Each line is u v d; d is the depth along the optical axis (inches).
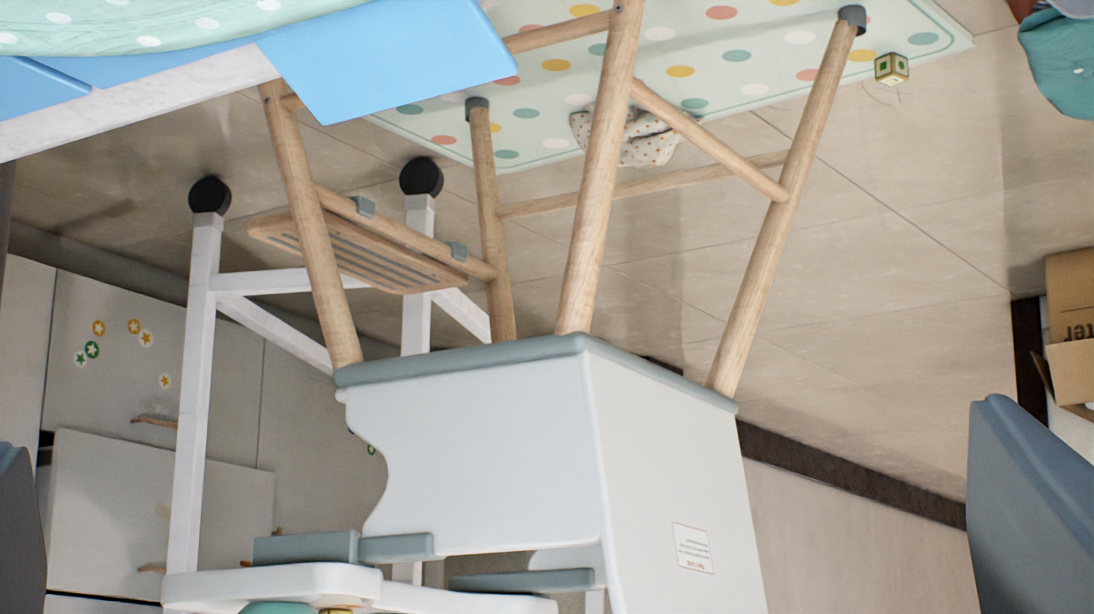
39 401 112.05
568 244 119.34
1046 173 104.05
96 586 111.01
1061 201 109.08
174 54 18.02
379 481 140.57
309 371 135.27
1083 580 4.02
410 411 68.62
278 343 115.99
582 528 62.71
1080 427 126.56
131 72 18.50
